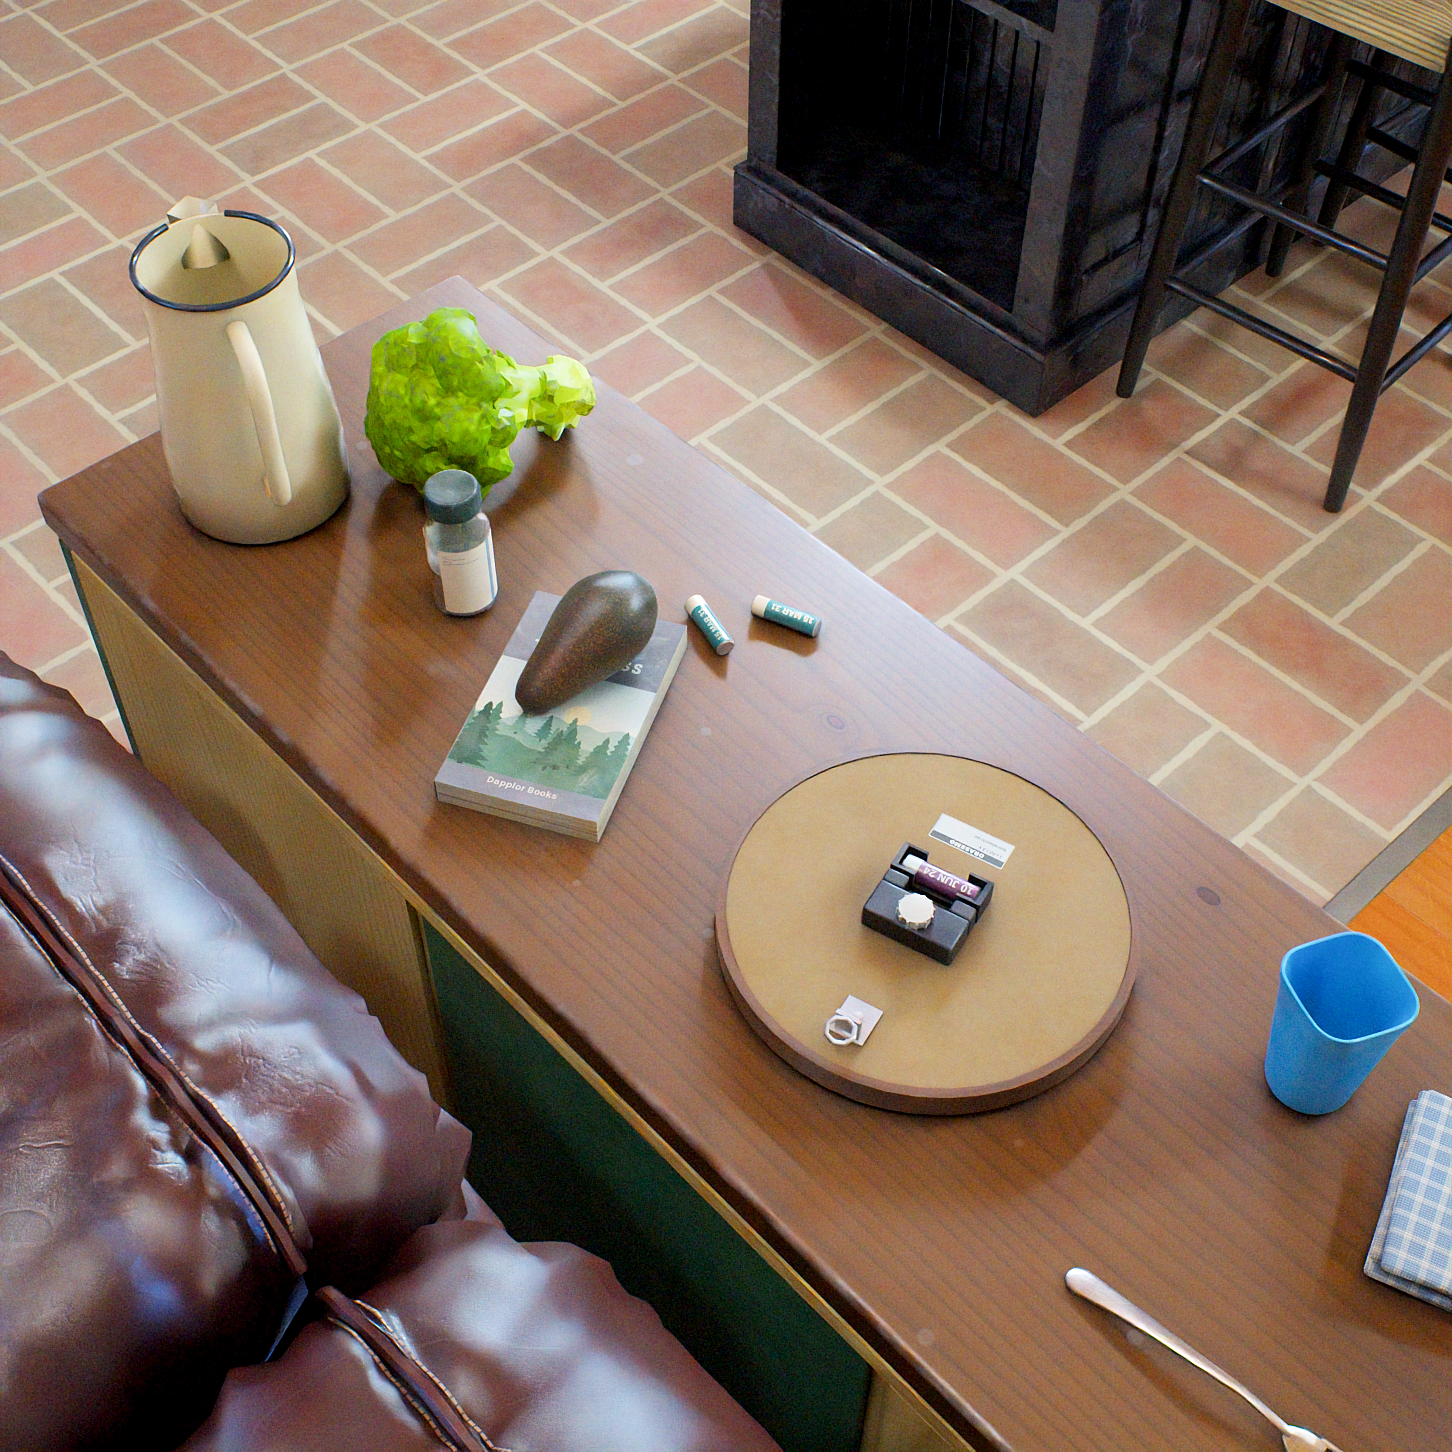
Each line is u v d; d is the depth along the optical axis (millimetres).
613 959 1169
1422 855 2170
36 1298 758
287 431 1336
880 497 2546
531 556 1393
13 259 2868
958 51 2736
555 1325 764
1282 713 2306
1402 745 2275
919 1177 1076
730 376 2704
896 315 2756
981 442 2618
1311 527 2514
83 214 2943
